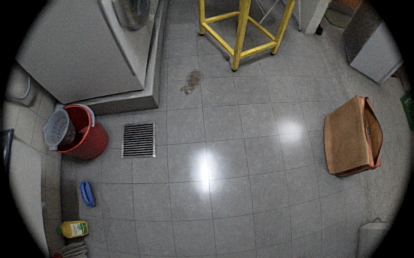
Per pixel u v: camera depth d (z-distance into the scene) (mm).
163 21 1239
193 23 1316
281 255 758
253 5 1440
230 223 833
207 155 955
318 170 918
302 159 943
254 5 1441
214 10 1388
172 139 983
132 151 954
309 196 869
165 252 773
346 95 1100
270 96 1077
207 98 1068
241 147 969
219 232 817
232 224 831
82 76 701
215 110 1042
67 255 560
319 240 771
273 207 857
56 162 872
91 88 805
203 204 868
